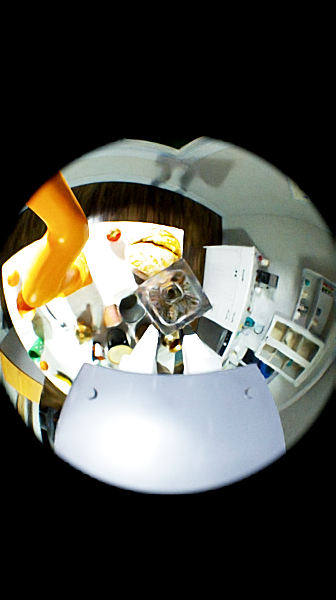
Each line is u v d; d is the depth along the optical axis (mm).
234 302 1389
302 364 562
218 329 1742
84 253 255
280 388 987
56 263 77
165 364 768
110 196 574
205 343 2093
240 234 1362
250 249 946
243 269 1103
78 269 220
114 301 392
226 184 488
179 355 2493
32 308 173
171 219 1109
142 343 76
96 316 377
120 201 680
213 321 1813
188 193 888
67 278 150
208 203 1089
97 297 353
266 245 1034
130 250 296
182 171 416
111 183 447
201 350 71
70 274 165
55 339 283
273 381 1185
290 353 801
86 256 267
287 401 696
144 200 803
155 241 304
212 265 1570
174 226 1183
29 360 293
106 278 346
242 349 1922
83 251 249
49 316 244
